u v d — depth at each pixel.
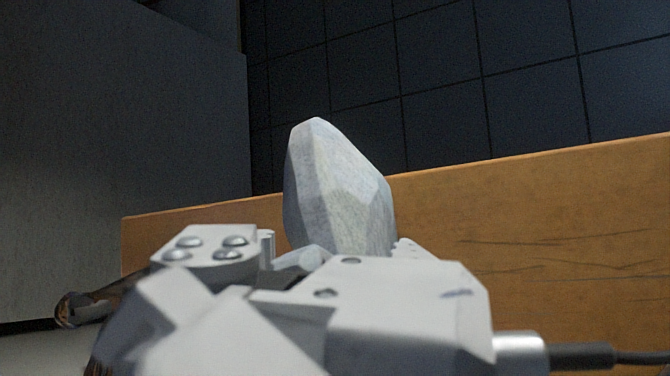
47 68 0.878
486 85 1.145
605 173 0.227
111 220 0.953
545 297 0.236
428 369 0.071
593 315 0.225
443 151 1.182
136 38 1.059
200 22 1.465
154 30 1.105
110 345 0.052
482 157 1.135
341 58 1.348
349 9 1.349
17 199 0.806
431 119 1.204
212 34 1.435
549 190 0.239
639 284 0.217
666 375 0.196
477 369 0.073
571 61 1.057
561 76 1.065
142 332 0.054
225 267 0.096
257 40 1.503
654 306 0.213
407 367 0.072
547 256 0.237
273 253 0.177
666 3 0.976
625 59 1.005
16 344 0.693
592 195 0.229
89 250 0.905
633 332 0.216
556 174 0.238
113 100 0.991
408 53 1.250
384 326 0.075
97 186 0.936
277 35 1.466
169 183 1.088
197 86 1.201
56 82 0.890
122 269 0.389
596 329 0.224
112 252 0.946
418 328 0.074
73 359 0.534
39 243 0.828
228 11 1.411
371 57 1.302
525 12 1.114
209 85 1.237
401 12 1.270
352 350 0.073
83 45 0.947
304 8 1.425
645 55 0.987
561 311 0.232
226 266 0.096
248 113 1.486
